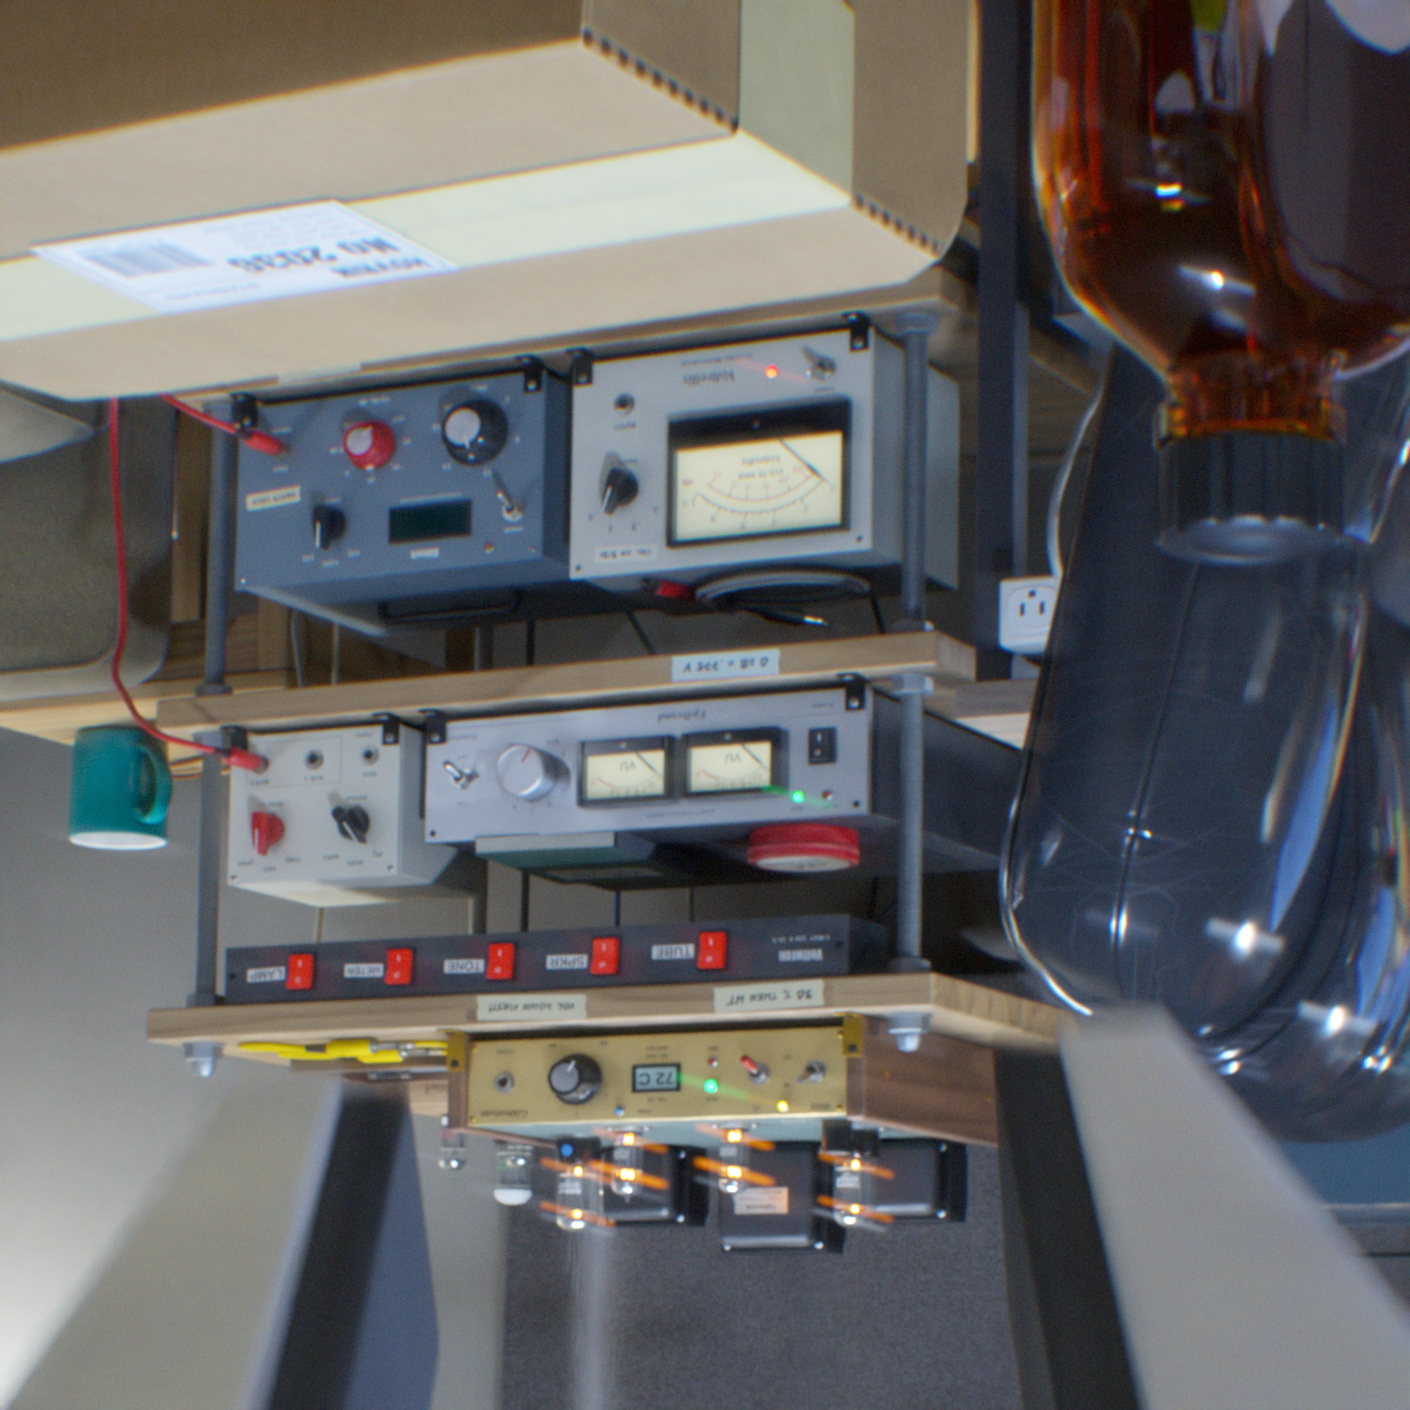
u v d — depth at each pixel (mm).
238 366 962
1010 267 2559
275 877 2865
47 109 805
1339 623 1418
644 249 865
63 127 803
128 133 796
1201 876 1405
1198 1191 110
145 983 3581
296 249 867
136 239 861
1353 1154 2699
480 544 2812
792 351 2711
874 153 842
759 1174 2853
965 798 2802
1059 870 1411
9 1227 3625
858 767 2658
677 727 2725
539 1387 3319
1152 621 1395
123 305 912
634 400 2765
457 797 2801
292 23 777
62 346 947
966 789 2804
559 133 791
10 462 3139
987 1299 3157
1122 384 1410
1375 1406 96
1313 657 1408
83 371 968
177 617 3525
